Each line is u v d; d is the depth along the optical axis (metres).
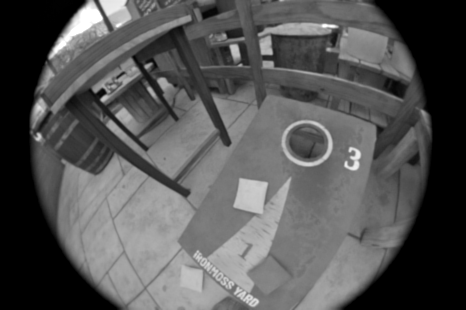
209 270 0.409
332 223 0.336
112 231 0.676
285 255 0.350
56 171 1.459
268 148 0.557
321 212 0.369
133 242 0.607
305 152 0.714
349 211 0.326
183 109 1.404
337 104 0.677
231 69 0.796
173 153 1.002
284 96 1.051
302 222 0.381
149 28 0.279
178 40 0.387
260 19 0.451
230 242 0.441
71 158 0.833
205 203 0.557
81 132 0.883
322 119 0.508
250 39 0.544
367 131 0.398
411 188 0.331
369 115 0.609
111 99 0.934
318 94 0.988
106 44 0.214
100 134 0.307
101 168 1.142
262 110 0.657
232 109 1.147
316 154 0.684
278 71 0.615
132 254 0.555
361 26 0.236
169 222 0.661
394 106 0.317
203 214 0.537
